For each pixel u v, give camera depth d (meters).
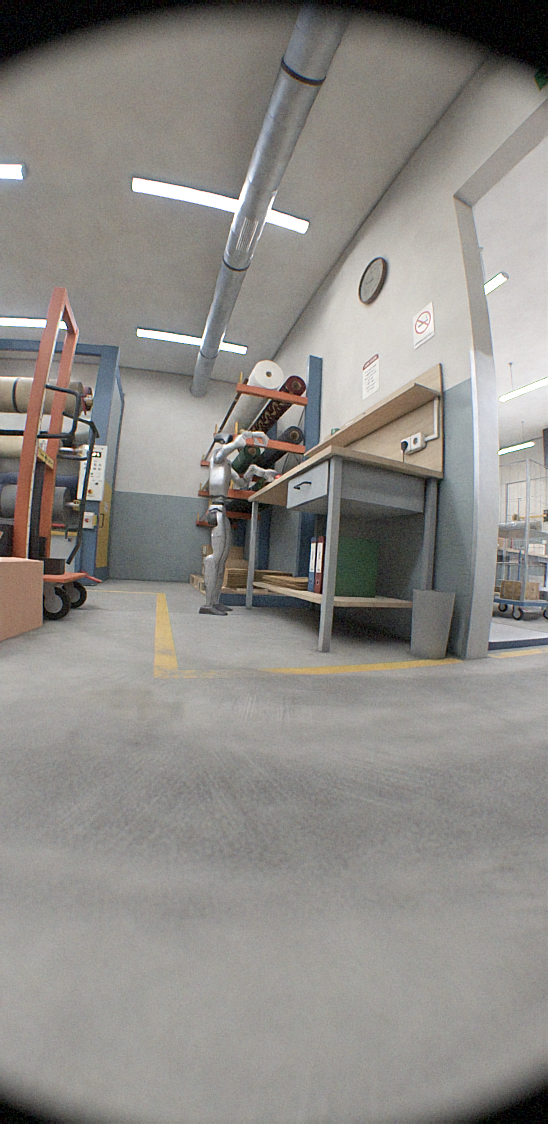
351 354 2.487
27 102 1.154
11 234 2.198
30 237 2.276
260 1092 0.130
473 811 0.449
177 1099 0.122
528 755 0.602
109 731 0.659
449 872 0.337
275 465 4.237
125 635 1.532
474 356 1.372
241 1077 0.140
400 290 1.857
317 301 3.120
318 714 0.835
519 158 1.010
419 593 1.457
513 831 0.393
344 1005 0.194
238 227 2.111
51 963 0.204
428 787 0.523
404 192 1.693
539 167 1.383
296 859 0.372
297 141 1.440
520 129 0.873
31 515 1.818
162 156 1.687
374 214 2.055
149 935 0.252
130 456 5.000
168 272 2.929
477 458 1.402
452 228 1.373
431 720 0.802
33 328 3.672
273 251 2.640
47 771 0.491
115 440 4.527
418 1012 0.182
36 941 0.220
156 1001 0.190
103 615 1.985
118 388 4.154
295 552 3.487
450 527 1.571
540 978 0.188
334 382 2.768
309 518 3.047
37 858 0.318
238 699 0.905
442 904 0.291
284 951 0.247
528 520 2.858
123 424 4.928
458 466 1.517
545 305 2.649
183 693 0.915
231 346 4.239
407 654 1.508
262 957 0.240
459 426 1.499
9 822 0.362
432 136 1.356
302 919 0.284
